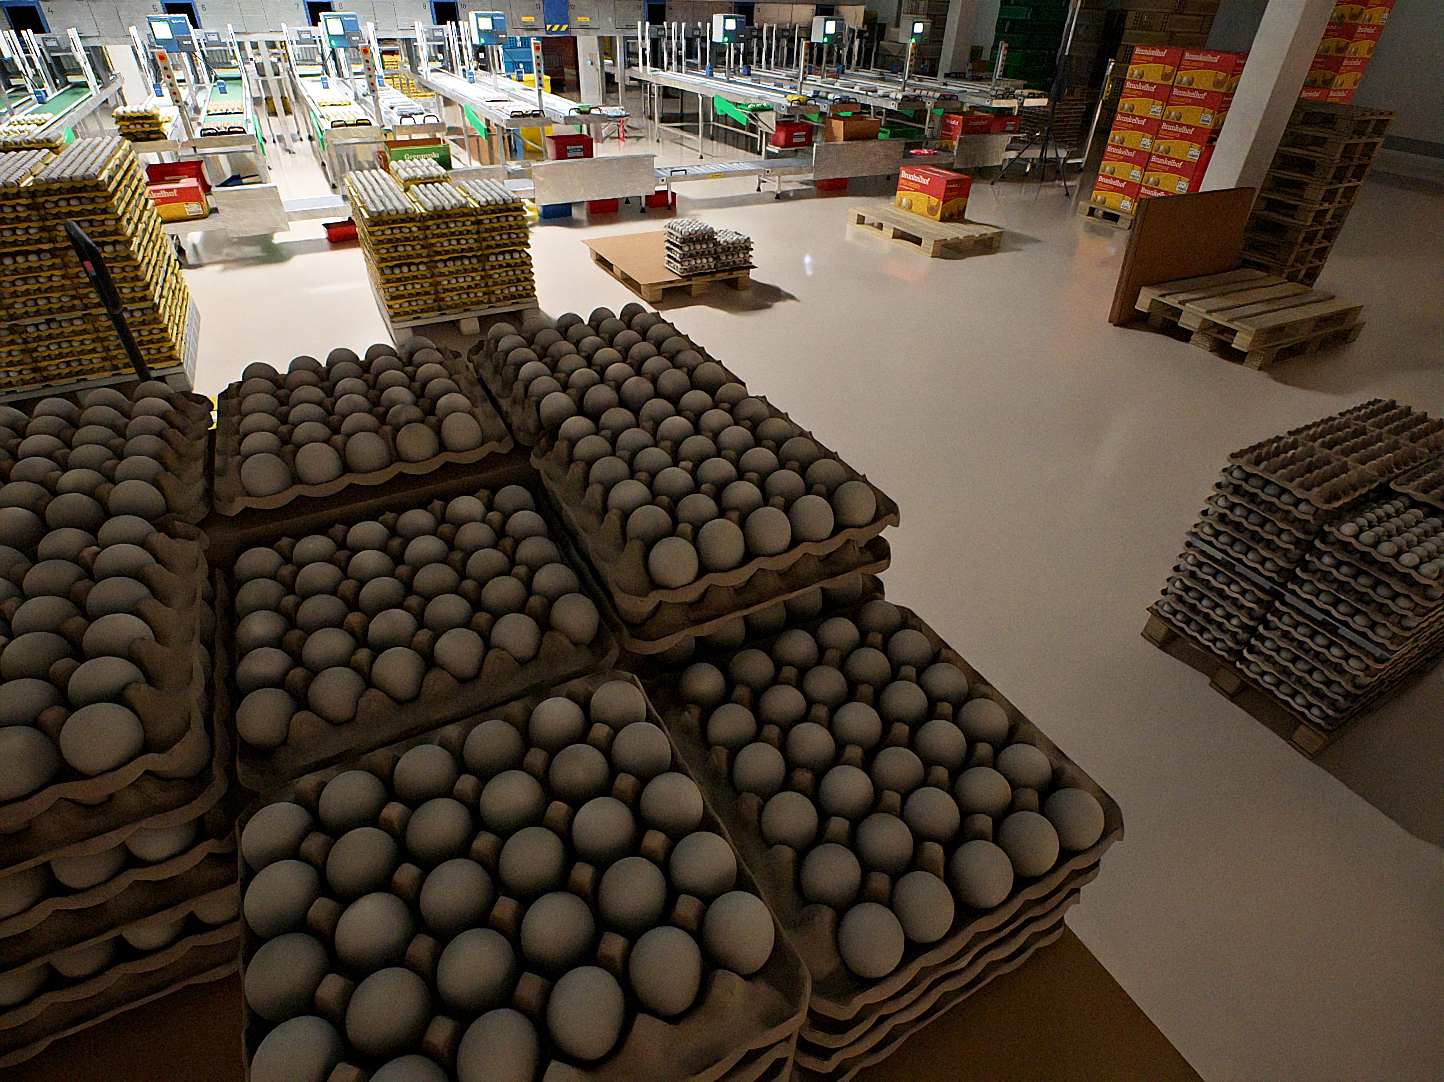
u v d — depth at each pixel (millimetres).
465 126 7970
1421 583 1739
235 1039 572
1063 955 642
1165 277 4973
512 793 471
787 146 7955
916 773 555
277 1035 357
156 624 544
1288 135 5019
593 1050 373
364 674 576
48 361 3482
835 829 520
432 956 402
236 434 775
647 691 660
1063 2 14289
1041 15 14218
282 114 8980
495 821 469
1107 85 8881
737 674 637
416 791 482
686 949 399
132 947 561
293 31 8189
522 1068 357
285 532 719
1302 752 2137
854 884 488
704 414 794
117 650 510
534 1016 386
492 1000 390
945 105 8402
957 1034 591
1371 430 2222
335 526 707
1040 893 515
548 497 789
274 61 9544
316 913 413
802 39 7696
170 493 686
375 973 387
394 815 464
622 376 875
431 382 836
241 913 433
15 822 432
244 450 723
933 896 473
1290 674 2088
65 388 3572
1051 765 593
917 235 6188
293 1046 352
